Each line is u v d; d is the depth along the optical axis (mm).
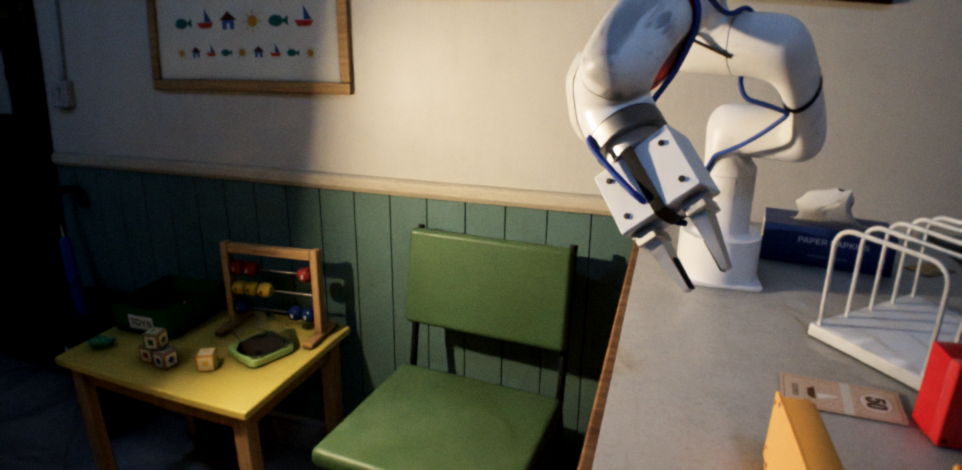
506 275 1407
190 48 1665
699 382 667
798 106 738
